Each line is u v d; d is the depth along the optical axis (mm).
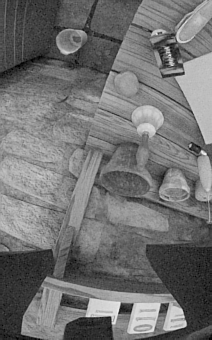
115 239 483
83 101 693
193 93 244
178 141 386
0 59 436
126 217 516
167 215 595
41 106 596
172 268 72
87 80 799
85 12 500
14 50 475
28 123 541
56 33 640
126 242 485
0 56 421
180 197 507
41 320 246
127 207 535
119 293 226
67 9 470
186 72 210
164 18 133
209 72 191
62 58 837
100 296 214
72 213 396
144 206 564
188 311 52
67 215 389
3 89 566
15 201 413
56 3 404
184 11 109
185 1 90
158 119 323
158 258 88
